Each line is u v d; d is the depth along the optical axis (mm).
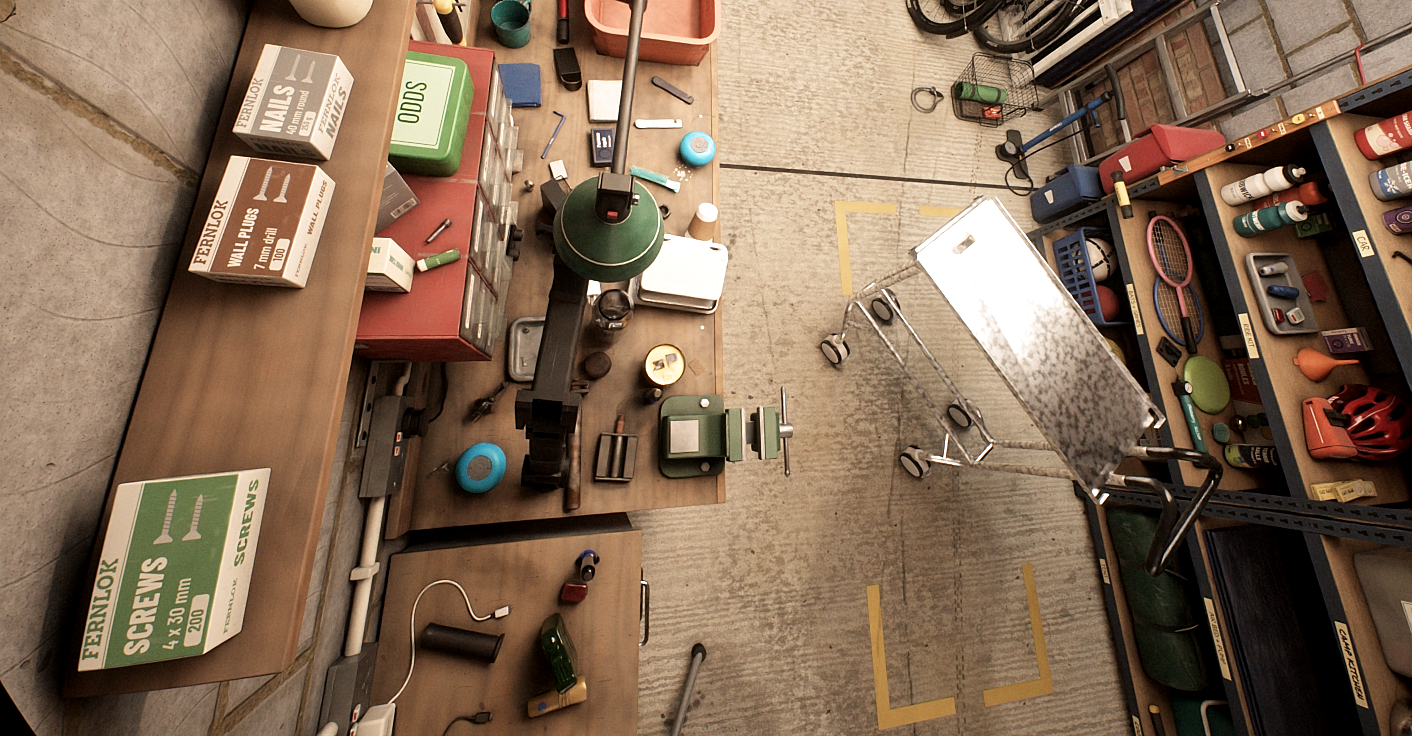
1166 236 2338
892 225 2644
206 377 452
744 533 2063
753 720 1893
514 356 1212
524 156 1365
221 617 389
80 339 391
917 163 2794
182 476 426
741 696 1904
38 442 364
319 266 497
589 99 1438
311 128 493
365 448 903
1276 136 1797
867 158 2722
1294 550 2020
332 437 467
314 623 764
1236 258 1921
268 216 464
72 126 377
